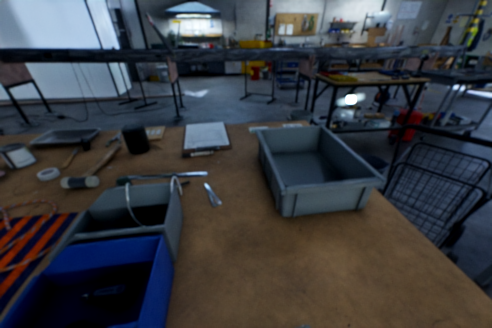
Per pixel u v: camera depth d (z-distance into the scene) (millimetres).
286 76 7605
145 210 574
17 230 564
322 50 3755
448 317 395
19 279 454
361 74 2762
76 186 705
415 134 3303
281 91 5678
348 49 3816
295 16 7453
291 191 528
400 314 398
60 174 785
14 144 825
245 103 4717
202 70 7698
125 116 3997
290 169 805
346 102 4396
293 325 381
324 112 4204
